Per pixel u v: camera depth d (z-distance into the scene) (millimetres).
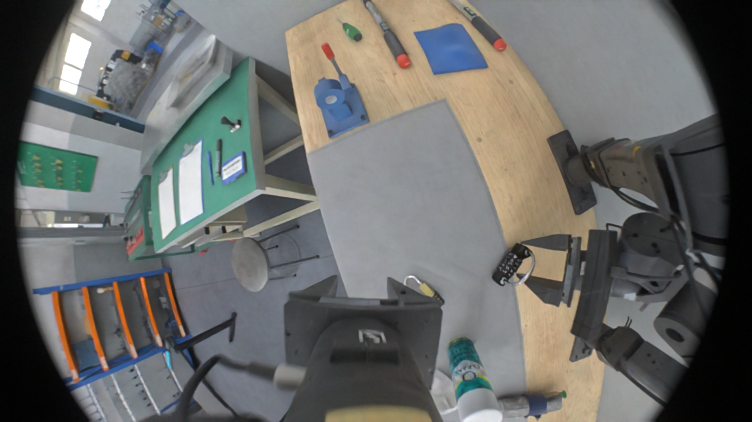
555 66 250
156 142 546
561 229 287
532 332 279
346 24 418
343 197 397
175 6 3973
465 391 181
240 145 489
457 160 351
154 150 550
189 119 609
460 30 353
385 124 390
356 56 425
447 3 381
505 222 321
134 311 1289
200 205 516
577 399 201
